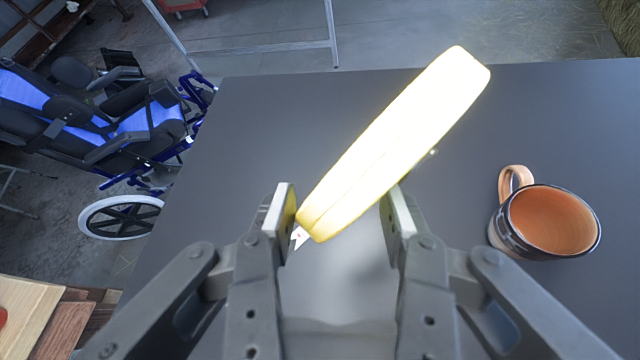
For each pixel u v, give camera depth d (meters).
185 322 0.082
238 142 0.546
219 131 0.573
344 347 0.057
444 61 0.088
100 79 1.190
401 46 1.865
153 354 0.065
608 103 0.428
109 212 1.232
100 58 2.651
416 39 1.870
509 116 0.452
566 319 0.060
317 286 0.378
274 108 0.575
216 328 0.376
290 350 0.057
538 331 0.058
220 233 0.450
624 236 0.335
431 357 0.050
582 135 0.411
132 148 1.038
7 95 0.854
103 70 1.710
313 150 0.498
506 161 0.414
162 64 2.367
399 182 0.127
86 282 1.427
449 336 0.053
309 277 0.386
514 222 0.357
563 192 0.284
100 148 0.952
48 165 1.980
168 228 0.475
